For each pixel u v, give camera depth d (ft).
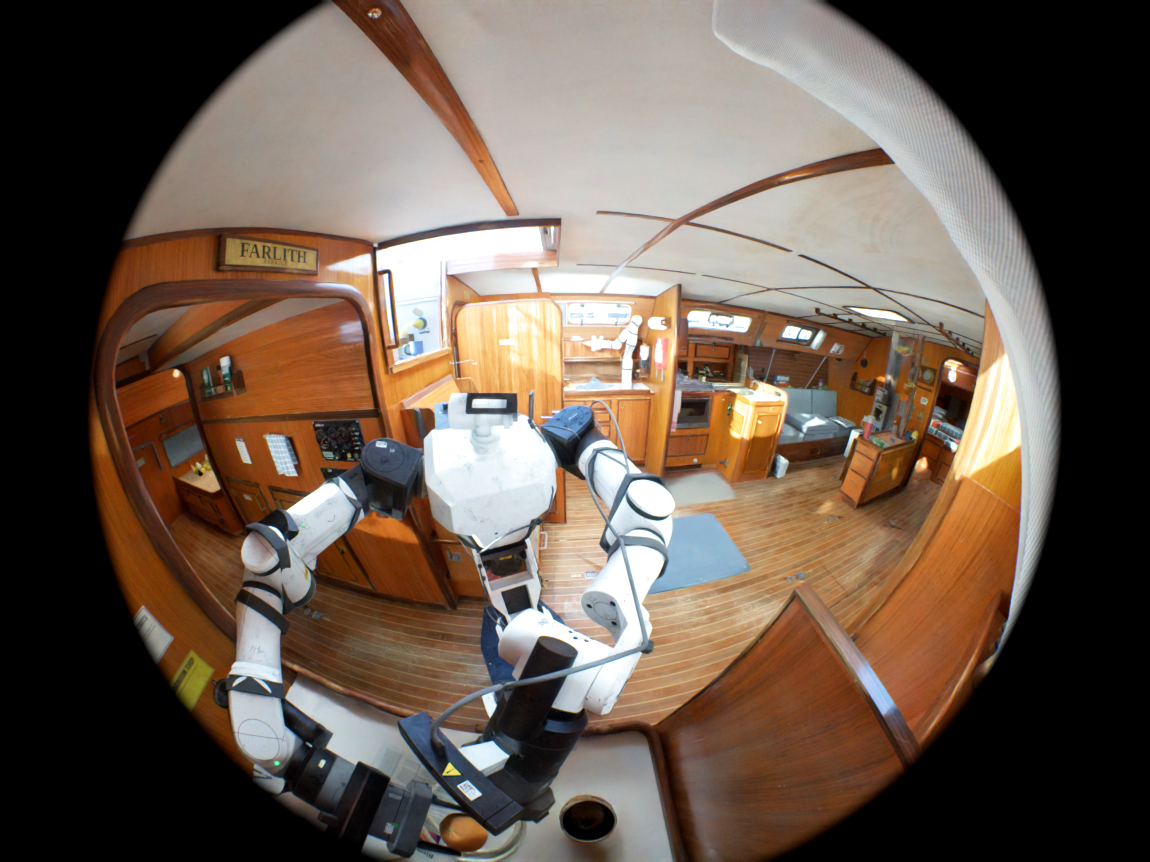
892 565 3.599
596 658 0.579
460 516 1.530
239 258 0.755
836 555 4.706
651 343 8.793
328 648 2.748
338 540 3.636
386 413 3.053
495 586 2.324
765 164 0.894
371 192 1.189
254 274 0.956
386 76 0.302
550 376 5.743
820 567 4.548
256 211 0.655
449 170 1.209
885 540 4.450
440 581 4.058
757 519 6.709
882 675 0.635
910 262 1.097
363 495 1.242
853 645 0.247
